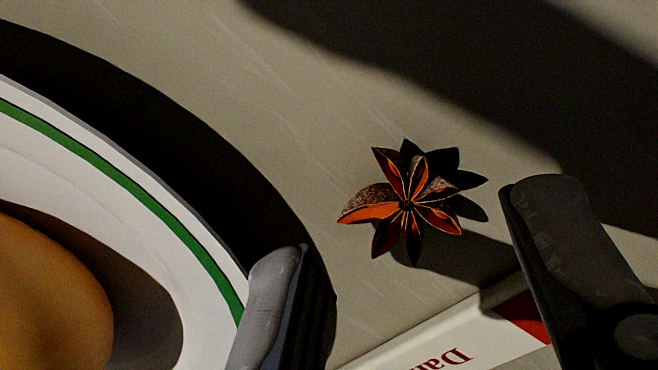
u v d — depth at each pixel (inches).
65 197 5.67
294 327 3.53
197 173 5.29
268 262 4.11
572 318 2.63
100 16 4.31
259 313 3.65
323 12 3.94
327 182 5.05
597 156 4.32
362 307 6.25
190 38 4.29
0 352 5.21
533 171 4.53
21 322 5.31
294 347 3.39
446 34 3.87
